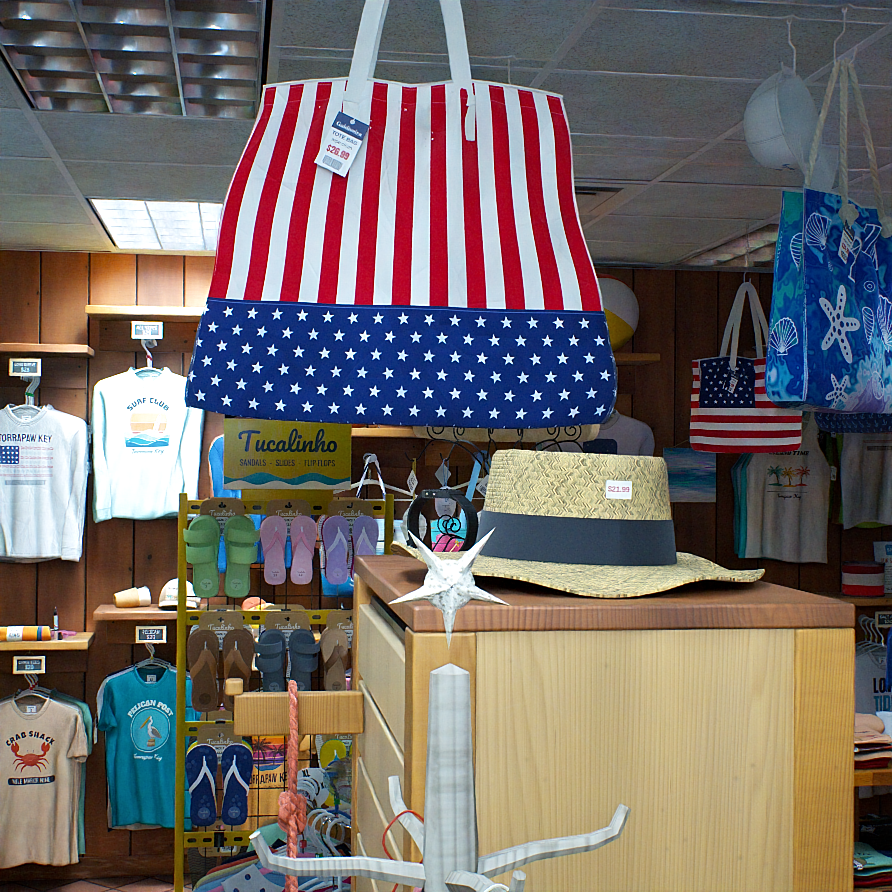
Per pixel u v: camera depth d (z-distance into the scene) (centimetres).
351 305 187.3
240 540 381.4
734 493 648.5
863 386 261.1
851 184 448.3
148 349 617.4
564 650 98.6
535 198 187.9
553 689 98.5
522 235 186.3
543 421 187.1
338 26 288.9
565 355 185.9
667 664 99.7
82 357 613.4
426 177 187.6
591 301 187.6
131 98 361.5
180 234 565.8
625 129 377.3
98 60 320.1
